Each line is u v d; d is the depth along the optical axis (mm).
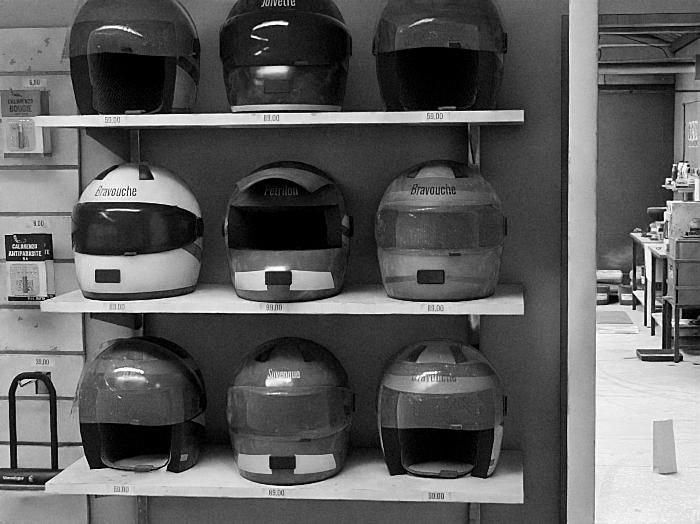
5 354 2966
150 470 2686
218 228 2900
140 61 2804
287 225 2800
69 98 2894
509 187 2822
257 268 2519
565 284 2825
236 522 2950
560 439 2854
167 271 2610
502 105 2809
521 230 2826
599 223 16726
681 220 12815
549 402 2850
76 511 2969
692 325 12404
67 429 2956
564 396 2845
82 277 2606
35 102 2811
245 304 2539
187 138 2892
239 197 2599
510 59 2800
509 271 2836
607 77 16499
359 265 2872
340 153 2857
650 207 16638
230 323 2915
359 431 2902
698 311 12862
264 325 2906
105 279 2564
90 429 2719
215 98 2878
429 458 2781
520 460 2770
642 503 7053
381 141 2845
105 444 2746
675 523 6672
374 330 2880
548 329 2837
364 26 2829
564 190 2809
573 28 1907
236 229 2631
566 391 2844
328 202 2588
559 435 2853
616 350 12413
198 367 2764
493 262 2568
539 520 2873
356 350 2888
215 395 2932
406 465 2712
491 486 2558
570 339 1944
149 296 2599
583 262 1932
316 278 2537
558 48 2787
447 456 2787
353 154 2854
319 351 2664
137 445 2848
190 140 2891
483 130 2818
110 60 2765
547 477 2863
